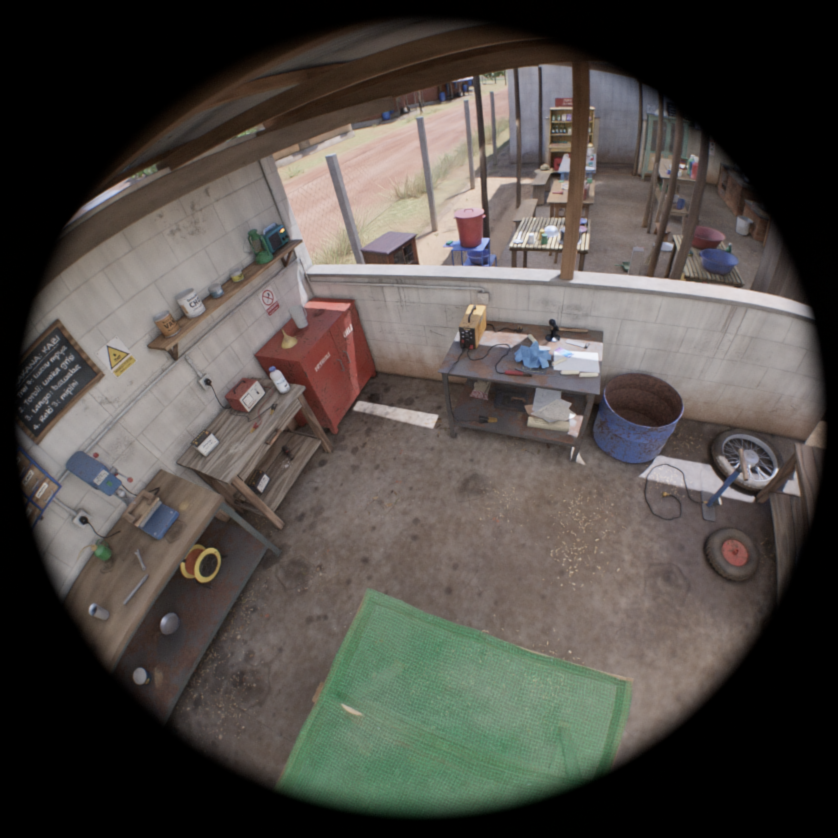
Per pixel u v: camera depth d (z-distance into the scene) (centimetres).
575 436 269.3
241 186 242.6
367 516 276.0
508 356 256.4
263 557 265.1
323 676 204.0
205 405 254.8
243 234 255.1
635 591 208.3
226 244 243.7
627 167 816.8
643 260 476.9
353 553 257.2
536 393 305.4
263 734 183.2
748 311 204.5
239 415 259.4
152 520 194.9
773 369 223.0
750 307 200.8
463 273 272.4
